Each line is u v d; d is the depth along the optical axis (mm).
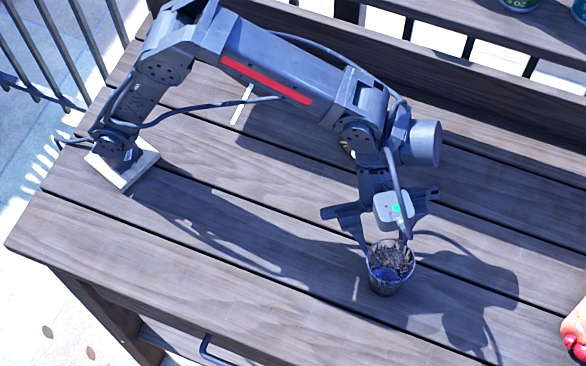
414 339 1072
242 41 829
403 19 2468
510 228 1157
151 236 1152
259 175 1197
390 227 923
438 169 1198
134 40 1325
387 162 951
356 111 869
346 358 1061
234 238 1148
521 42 866
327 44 1258
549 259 1125
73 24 2479
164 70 858
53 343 1988
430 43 2422
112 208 1175
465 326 1080
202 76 1287
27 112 2322
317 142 1224
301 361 1060
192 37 794
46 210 1175
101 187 1192
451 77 1202
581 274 1113
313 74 862
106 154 1117
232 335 1079
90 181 1197
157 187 1190
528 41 864
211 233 1152
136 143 1182
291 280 1116
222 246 1142
